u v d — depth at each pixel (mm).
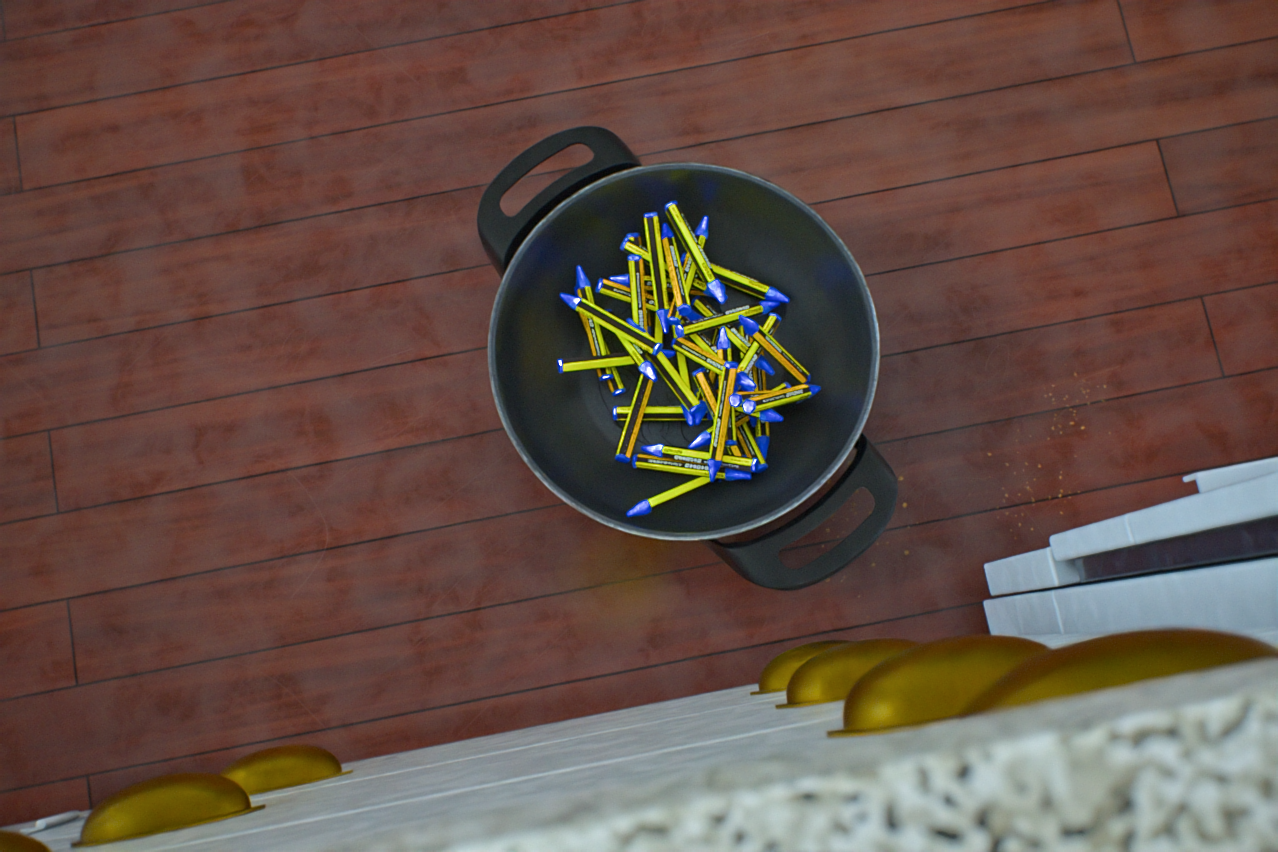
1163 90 1137
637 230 1057
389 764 804
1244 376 1090
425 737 1048
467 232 1124
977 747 154
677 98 1143
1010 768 151
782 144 1134
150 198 1134
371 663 1059
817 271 1030
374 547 1076
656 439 1048
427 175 1134
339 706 1053
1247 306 1101
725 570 1068
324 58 1155
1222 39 1145
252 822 543
